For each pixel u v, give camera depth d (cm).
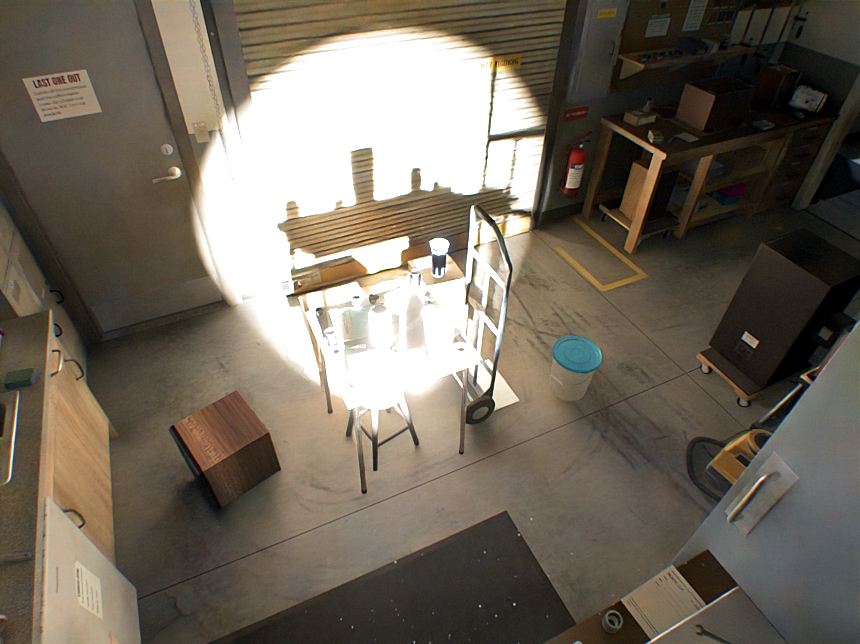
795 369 302.5
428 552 244.5
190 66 266.5
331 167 330.8
